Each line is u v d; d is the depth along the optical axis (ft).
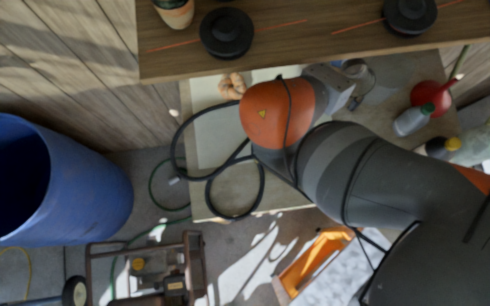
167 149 6.319
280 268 5.856
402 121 3.149
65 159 3.860
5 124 4.041
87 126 4.825
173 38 2.067
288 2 2.121
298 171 1.626
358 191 1.377
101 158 5.086
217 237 5.971
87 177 4.249
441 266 1.013
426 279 1.016
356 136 1.482
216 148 3.338
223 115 3.412
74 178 3.962
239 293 5.767
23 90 3.586
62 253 5.910
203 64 2.028
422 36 2.069
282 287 4.248
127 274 5.700
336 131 1.532
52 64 3.196
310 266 5.172
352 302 3.187
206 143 3.349
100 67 3.364
